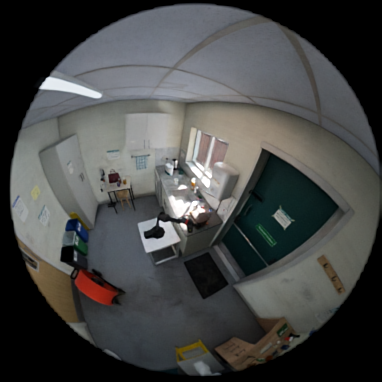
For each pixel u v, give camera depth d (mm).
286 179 864
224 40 107
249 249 1395
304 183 694
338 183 316
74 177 1213
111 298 663
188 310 1059
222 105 1160
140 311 868
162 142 2017
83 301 505
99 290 594
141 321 722
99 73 212
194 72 404
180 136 2407
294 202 807
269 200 1078
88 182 1809
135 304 943
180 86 728
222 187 1197
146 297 1105
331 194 370
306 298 348
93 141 1474
